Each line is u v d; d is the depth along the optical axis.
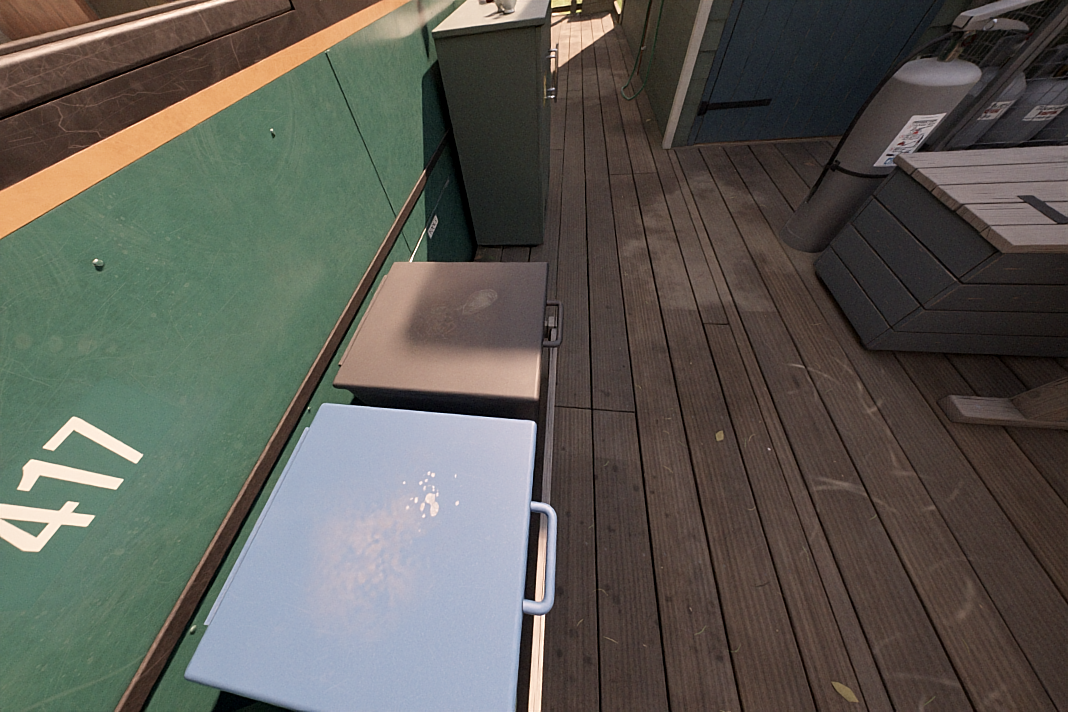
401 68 0.893
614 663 0.711
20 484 0.283
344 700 0.313
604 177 1.952
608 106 2.606
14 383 0.278
